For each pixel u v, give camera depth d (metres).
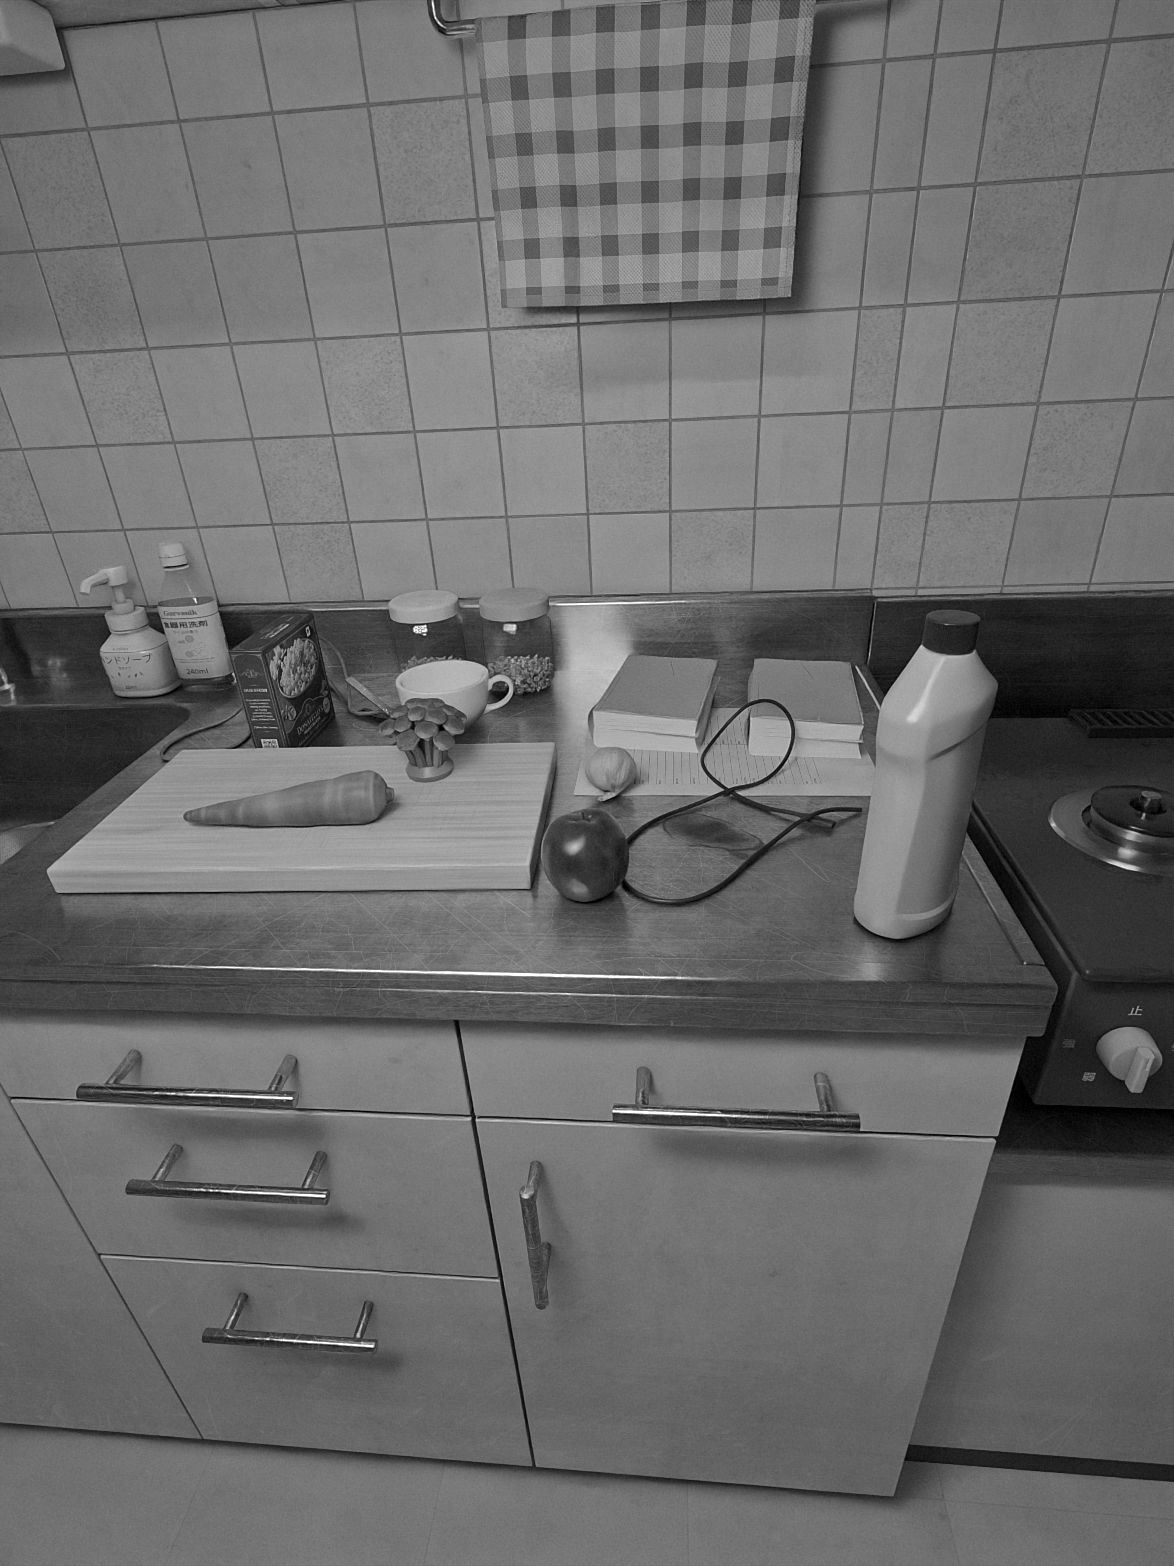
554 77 0.736
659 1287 0.754
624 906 0.625
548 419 0.962
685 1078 0.617
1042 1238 0.752
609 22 0.715
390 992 0.576
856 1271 0.716
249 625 1.096
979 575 1.006
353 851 0.667
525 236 0.797
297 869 0.651
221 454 1.014
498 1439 0.927
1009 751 0.915
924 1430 0.936
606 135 0.753
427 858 0.653
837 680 0.904
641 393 0.940
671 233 0.789
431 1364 0.858
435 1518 0.997
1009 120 0.795
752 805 0.751
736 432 0.951
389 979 0.570
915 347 0.894
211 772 0.810
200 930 0.624
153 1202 0.758
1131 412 0.907
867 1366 0.788
